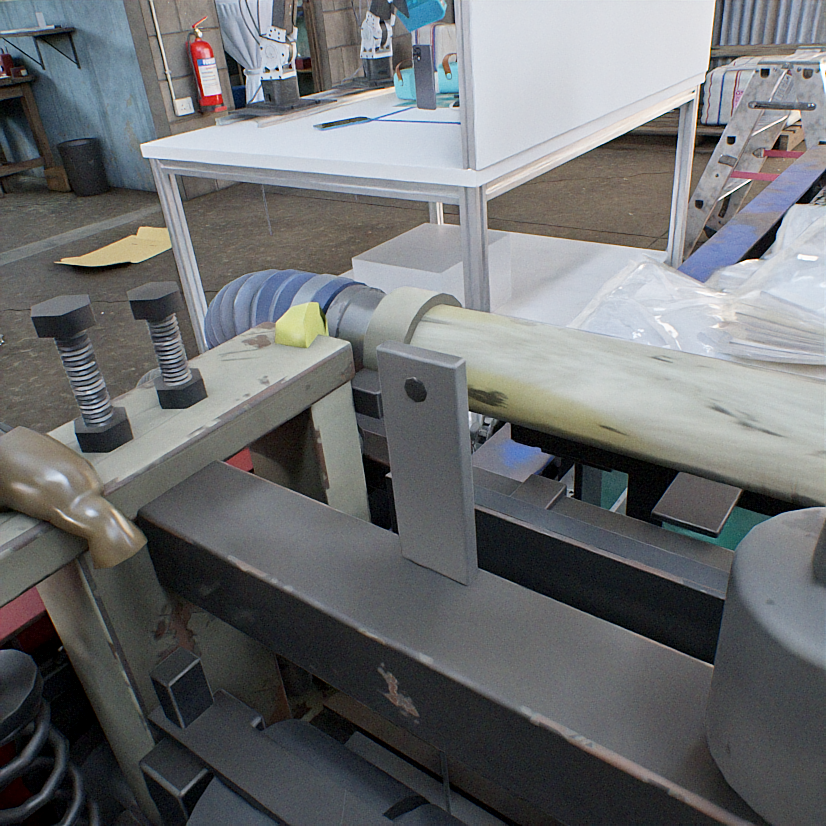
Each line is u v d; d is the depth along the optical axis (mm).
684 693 187
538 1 1418
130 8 4275
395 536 249
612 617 303
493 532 322
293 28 2090
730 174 2766
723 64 5483
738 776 151
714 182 2800
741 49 5314
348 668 231
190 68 4576
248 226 4158
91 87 4995
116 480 266
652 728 179
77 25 4784
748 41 5320
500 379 340
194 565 264
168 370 303
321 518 260
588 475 437
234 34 5398
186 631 312
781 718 134
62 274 3699
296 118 2121
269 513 266
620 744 176
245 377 327
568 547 300
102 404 279
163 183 2010
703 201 2857
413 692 214
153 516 270
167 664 281
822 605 130
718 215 3232
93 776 397
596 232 3547
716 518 330
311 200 4534
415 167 1480
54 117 5416
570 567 304
